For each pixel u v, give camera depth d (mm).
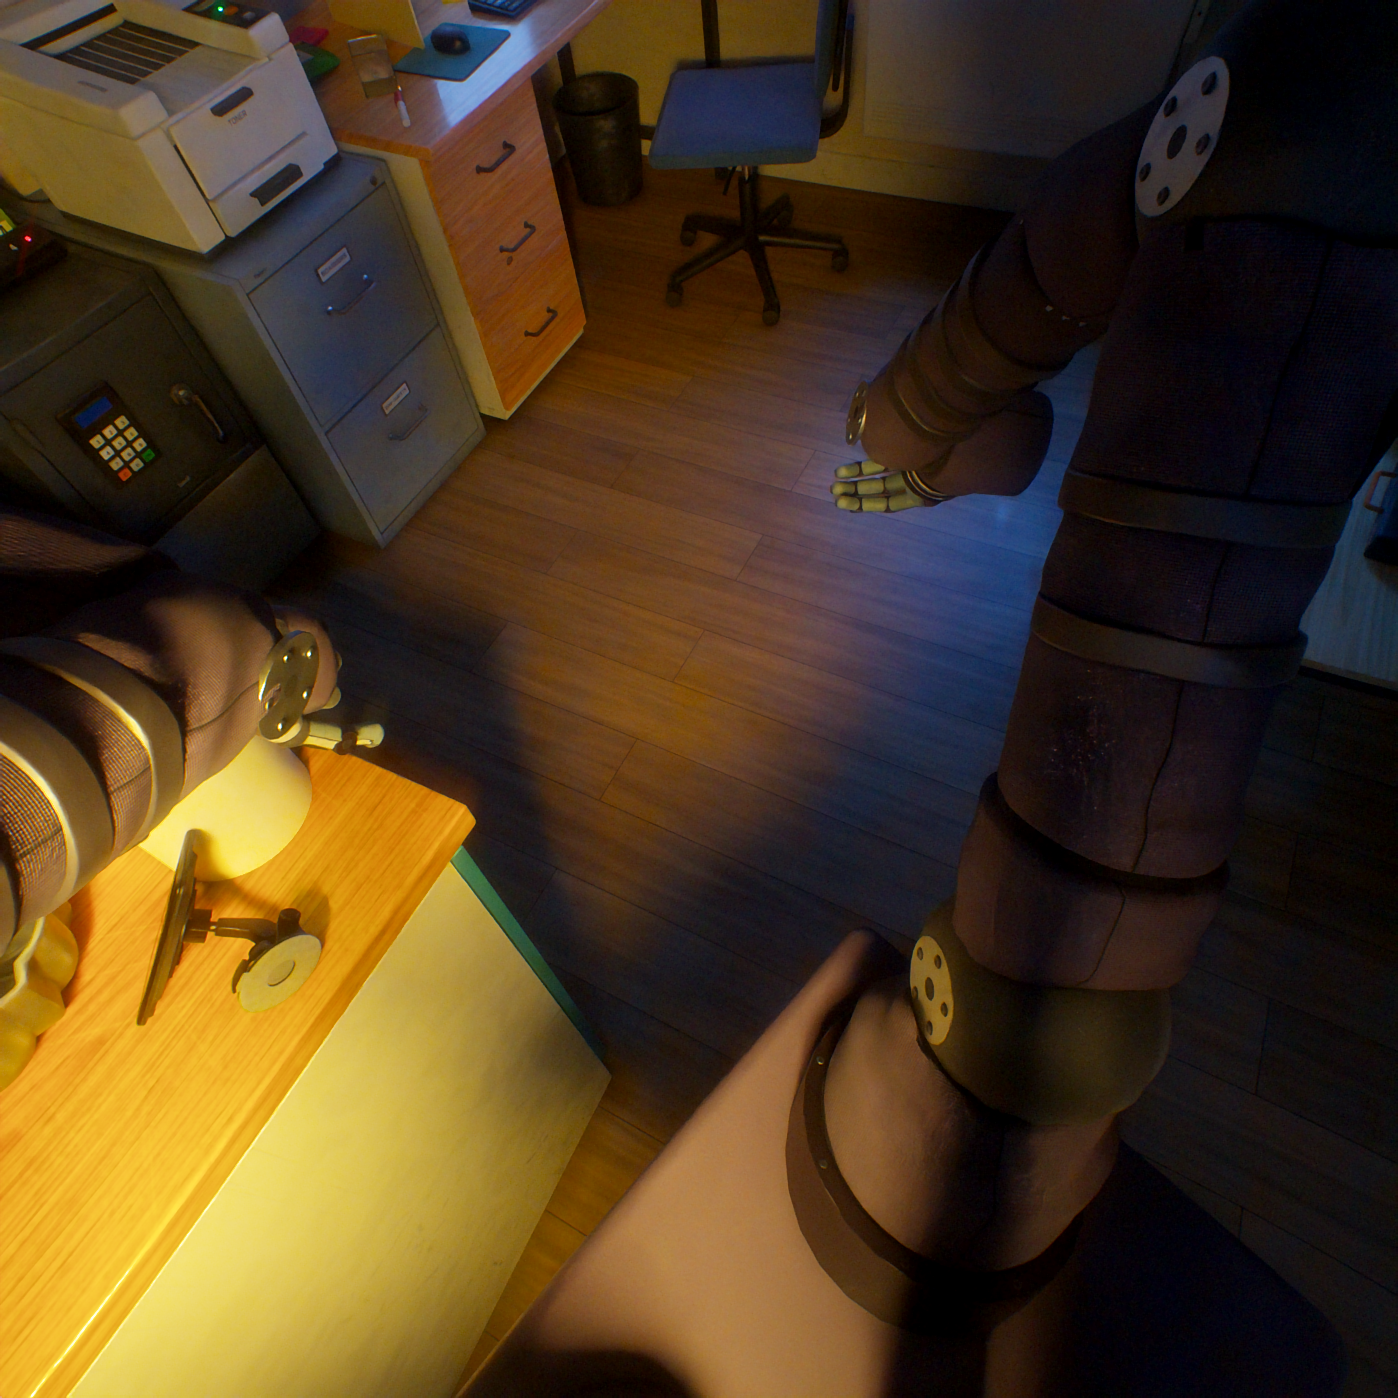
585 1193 1482
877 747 1884
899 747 1879
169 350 1908
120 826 291
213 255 1817
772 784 1858
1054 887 378
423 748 1994
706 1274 553
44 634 307
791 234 2794
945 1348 525
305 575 2326
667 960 1676
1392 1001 1539
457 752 1979
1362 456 323
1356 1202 1400
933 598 2091
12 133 1805
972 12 2516
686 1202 574
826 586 2143
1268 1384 513
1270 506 317
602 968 1680
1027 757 386
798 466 2382
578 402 2617
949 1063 440
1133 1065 409
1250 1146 1440
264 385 1998
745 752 1907
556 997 1233
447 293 2276
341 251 1965
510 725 2005
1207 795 357
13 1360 667
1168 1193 557
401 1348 1150
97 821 280
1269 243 298
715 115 2490
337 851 849
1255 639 336
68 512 1854
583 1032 1376
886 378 603
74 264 1852
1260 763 1788
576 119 2950
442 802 868
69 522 373
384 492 2296
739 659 2047
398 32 2228
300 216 1898
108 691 294
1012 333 472
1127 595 344
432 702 2062
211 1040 764
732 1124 596
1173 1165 1433
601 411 2585
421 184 2052
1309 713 1838
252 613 365
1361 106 282
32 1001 727
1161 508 329
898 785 1831
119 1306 687
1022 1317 530
